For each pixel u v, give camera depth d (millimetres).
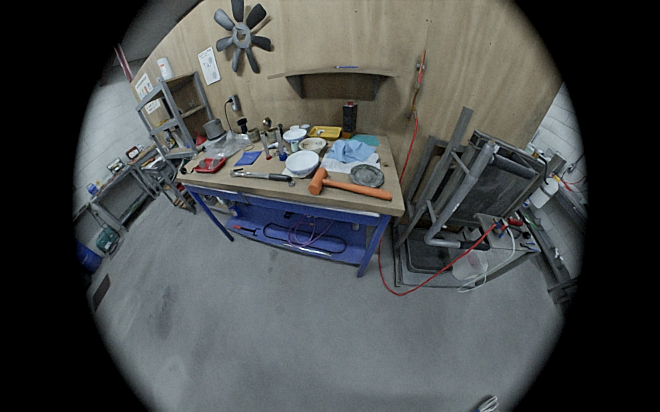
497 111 522
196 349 682
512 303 732
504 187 552
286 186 570
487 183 585
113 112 964
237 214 1325
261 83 796
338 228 1264
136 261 1067
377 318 934
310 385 647
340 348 812
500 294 829
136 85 729
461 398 434
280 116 960
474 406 362
